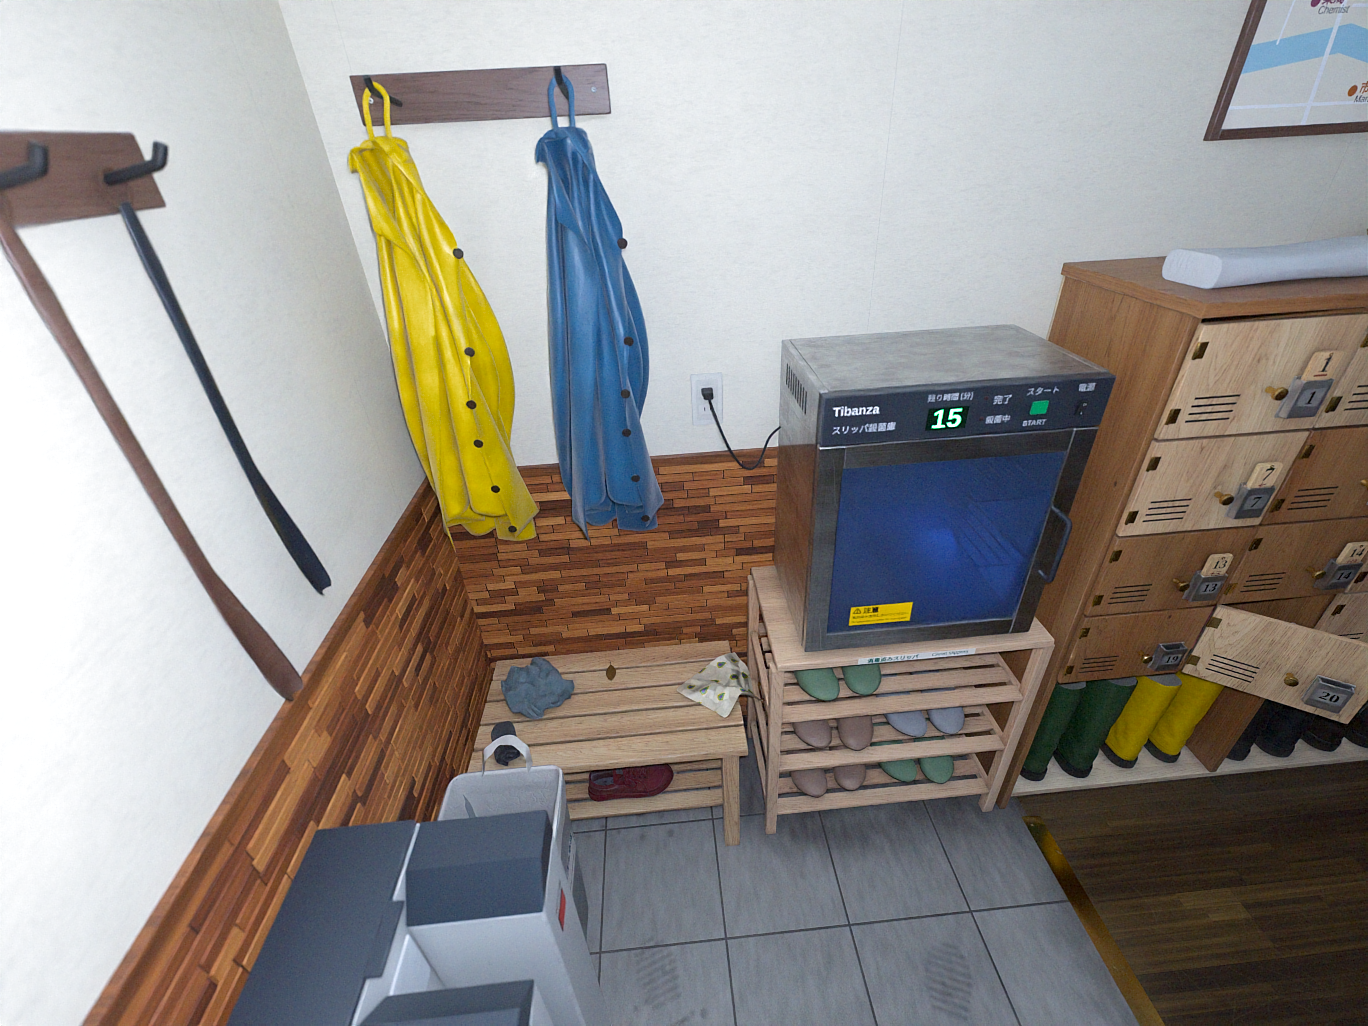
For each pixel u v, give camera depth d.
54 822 0.510
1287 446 1.081
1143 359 1.056
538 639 1.666
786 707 1.426
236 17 0.832
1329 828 1.591
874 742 1.719
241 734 0.733
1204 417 1.035
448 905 0.766
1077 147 1.131
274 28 0.920
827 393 0.988
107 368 0.593
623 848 1.627
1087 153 1.138
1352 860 1.522
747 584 1.604
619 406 1.139
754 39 1.007
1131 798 1.686
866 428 1.011
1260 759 1.684
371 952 0.684
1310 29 1.054
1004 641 1.315
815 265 1.207
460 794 1.261
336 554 0.974
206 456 0.713
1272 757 1.687
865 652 1.306
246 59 0.847
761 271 1.205
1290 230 1.244
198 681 0.674
